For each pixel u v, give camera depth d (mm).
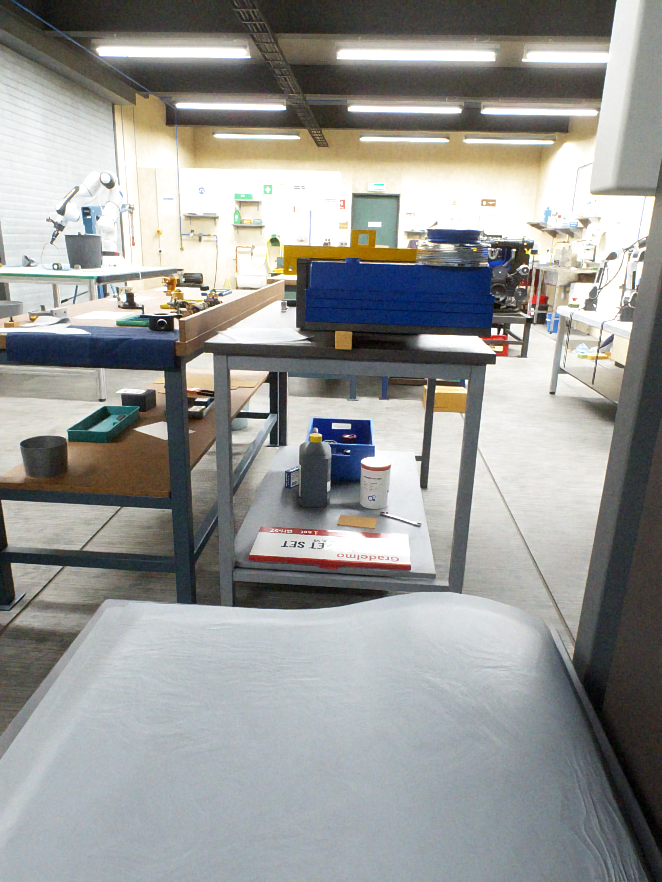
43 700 507
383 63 7940
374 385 5297
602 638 588
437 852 365
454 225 1596
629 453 531
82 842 385
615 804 413
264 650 568
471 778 409
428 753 430
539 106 8092
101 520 2639
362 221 12813
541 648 557
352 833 386
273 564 1951
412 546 2089
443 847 367
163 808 409
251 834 393
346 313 1640
